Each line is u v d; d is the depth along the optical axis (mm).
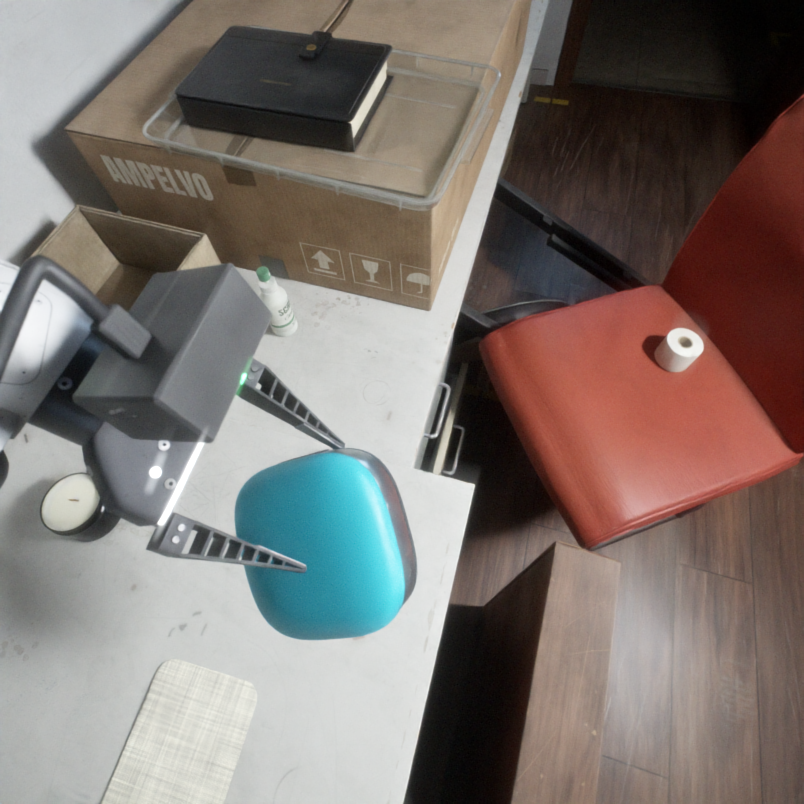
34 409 218
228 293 193
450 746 1127
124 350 174
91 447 244
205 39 820
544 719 481
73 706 548
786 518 1336
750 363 992
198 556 266
